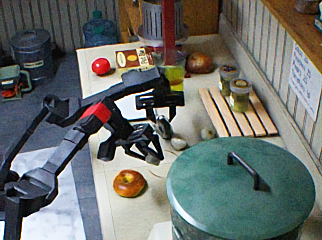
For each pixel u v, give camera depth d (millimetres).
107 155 1333
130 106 1825
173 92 1610
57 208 1747
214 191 1057
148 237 1387
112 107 1342
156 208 1502
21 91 3562
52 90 3600
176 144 1646
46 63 3566
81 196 2848
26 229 1690
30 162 1921
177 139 1647
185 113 1808
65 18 3749
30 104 3499
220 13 2139
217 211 1026
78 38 3885
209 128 1684
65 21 3766
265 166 1098
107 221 1479
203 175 1092
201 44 2148
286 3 1170
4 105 3517
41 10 3672
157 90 1528
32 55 3463
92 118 1292
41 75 3602
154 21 1856
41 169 1270
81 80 2000
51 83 3666
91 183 2913
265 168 1093
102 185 1581
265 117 1738
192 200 1055
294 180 1073
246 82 1714
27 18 3699
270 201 1029
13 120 3384
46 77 3638
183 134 1728
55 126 3303
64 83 3653
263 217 1009
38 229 1687
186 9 2142
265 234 990
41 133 3262
